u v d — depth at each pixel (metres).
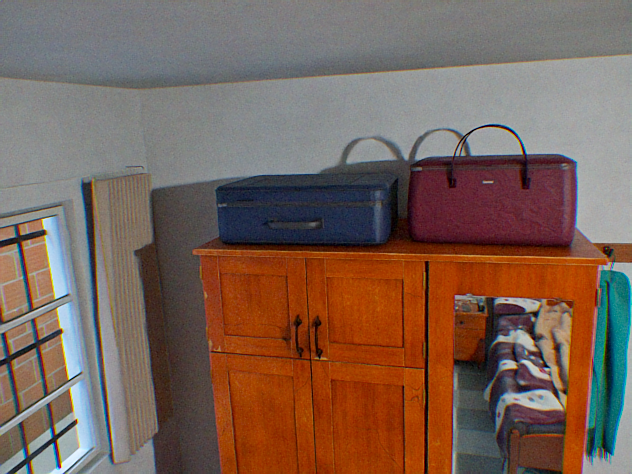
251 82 2.083
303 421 1.719
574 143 1.825
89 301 1.956
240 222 1.661
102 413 2.057
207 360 2.446
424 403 1.584
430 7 0.854
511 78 1.831
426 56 1.518
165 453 2.483
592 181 1.838
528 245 1.500
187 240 2.326
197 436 2.565
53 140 1.770
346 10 0.848
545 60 1.785
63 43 1.033
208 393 2.488
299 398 1.703
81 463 1.968
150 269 2.172
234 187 1.649
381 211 1.554
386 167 2.018
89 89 1.935
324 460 1.733
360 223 1.564
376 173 1.863
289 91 2.050
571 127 1.816
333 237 1.595
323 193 1.572
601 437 2.023
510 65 1.822
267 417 1.762
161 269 2.398
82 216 1.912
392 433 1.650
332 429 1.702
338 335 1.622
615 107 1.767
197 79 1.899
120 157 2.117
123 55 1.229
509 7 0.882
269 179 1.823
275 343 1.680
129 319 2.043
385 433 1.657
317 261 1.576
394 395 1.618
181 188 2.274
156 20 0.859
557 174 1.427
